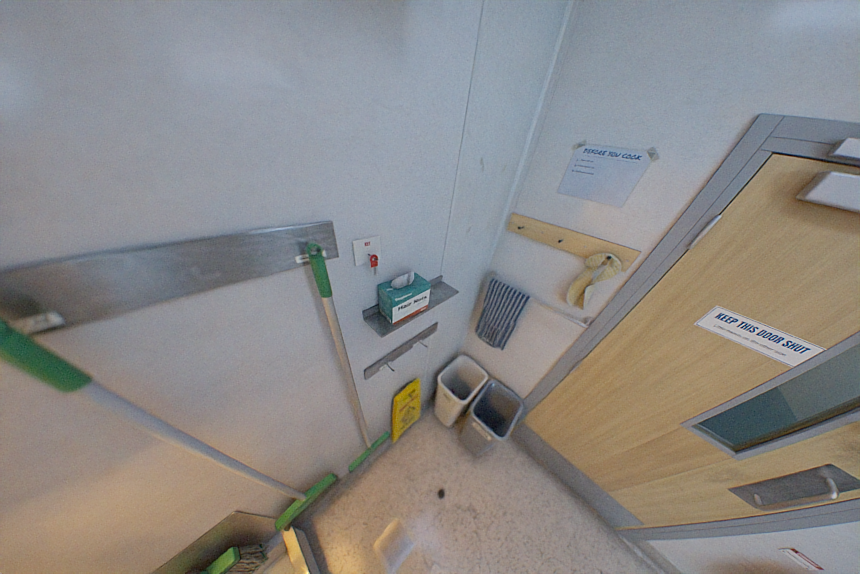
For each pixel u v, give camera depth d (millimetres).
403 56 359
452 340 1420
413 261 678
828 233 432
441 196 618
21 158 171
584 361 998
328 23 273
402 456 1475
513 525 1237
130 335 286
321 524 1153
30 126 167
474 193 734
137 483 388
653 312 740
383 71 350
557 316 1022
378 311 660
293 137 311
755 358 592
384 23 316
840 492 533
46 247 203
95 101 185
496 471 1461
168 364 336
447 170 582
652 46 523
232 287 351
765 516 688
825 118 388
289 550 916
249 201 312
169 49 200
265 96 268
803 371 527
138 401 329
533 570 1090
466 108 519
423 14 347
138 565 479
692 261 622
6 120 158
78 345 252
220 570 642
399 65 363
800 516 616
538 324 1115
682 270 646
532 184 877
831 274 447
